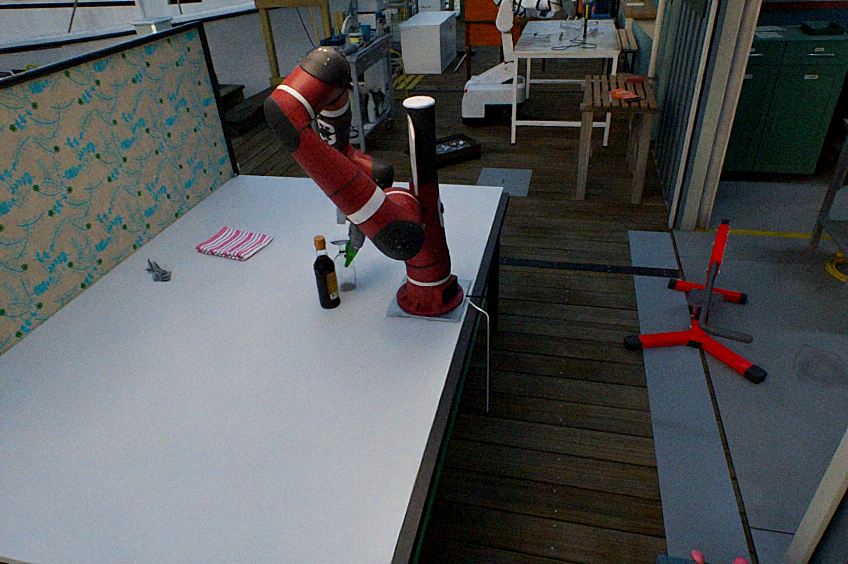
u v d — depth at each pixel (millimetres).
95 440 1373
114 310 1841
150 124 2192
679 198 3571
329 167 1302
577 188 4061
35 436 1394
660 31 4636
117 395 1503
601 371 2583
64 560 1114
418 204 1558
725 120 3283
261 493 1222
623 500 2019
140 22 4784
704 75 3171
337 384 1496
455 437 2302
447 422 1393
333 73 1285
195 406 1454
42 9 6666
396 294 1819
